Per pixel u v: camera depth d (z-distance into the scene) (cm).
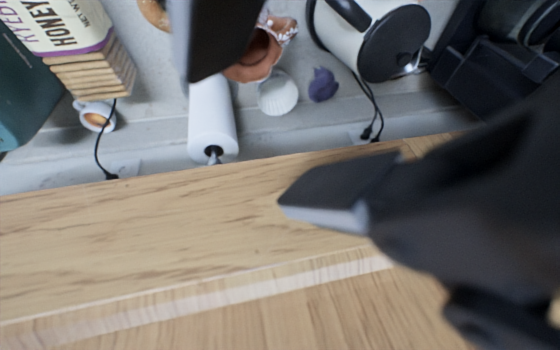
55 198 9.9
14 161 50.4
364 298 8.5
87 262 8.3
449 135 13.1
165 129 57.5
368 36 31.8
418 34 32.7
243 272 8.3
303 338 7.6
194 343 7.5
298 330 7.8
